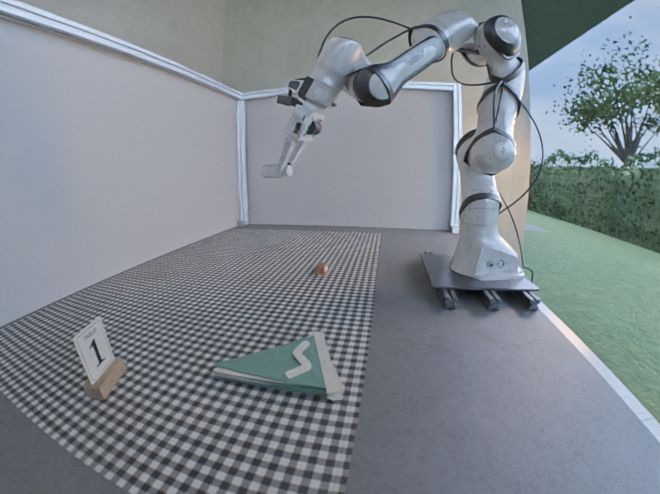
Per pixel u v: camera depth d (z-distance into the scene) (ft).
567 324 5.589
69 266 2.112
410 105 4.606
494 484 0.682
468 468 0.770
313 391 1.184
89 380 1.017
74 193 2.125
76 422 0.834
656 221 11.403
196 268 2.977
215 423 1.004
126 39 2.807
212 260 3.275
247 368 1.299
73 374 1.120
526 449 0.788
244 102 5.141
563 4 6.539
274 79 5.251
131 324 1.725
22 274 1.611
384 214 5.203
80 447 0.725
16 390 0.881
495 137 1.874
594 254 11.468
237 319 1.907
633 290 6.886
